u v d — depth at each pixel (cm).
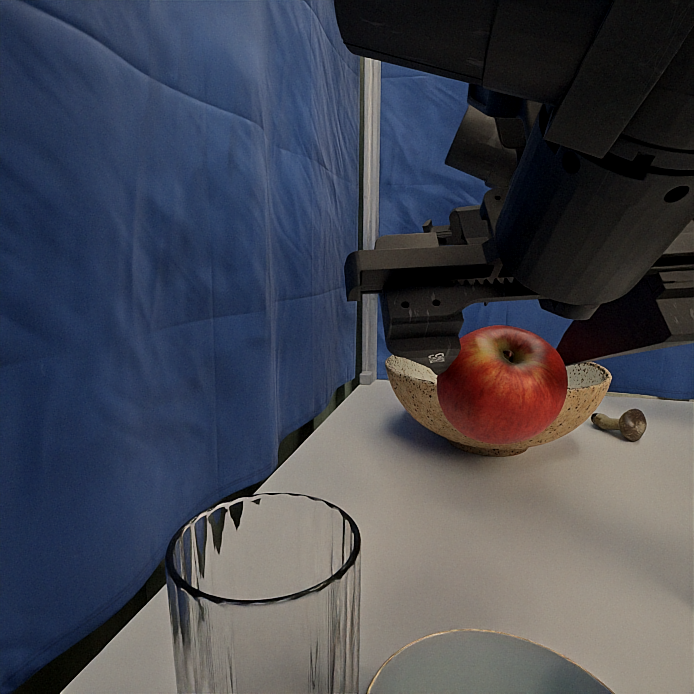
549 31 10.8
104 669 23.6
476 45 12.0
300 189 52.1
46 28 21.4
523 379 24.4
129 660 24.1
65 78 22.4
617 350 22.8
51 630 24.0
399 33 12.5
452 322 18.8
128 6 26.7
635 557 32.4
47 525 23.3
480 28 11.5
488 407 24.7
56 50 21.9
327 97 59.1
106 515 26.2
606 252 15.3
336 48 61.7
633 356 69.8
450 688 17.5
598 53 10.5
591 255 15.5
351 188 71.7
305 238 54.0
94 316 24.7
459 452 49.7
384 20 12.3
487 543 34.0
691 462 47.3
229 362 38.9
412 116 71.4
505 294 19.0
